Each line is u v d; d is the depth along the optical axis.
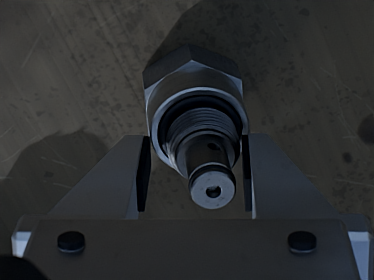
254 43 0.317
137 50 0.316
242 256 0.197
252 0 0.310
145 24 0.312
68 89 0.322
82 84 0.321
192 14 0.311
